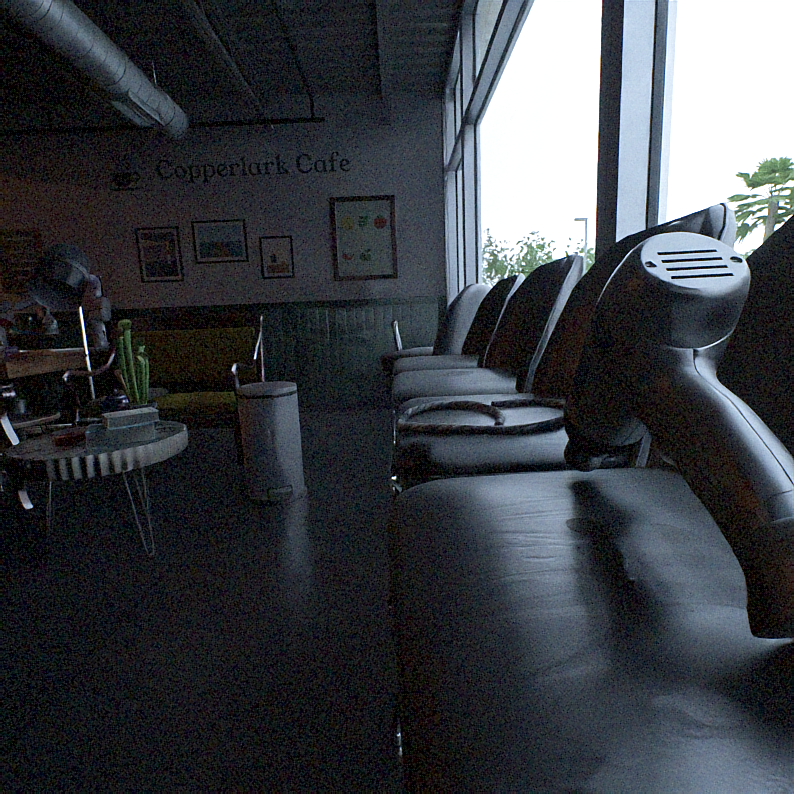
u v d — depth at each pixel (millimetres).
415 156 4414
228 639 1385
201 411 3005
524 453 567
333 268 4580
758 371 425
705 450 234
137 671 1271
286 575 1722
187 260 4564
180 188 4455
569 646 217
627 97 1012
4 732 1080
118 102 2991
